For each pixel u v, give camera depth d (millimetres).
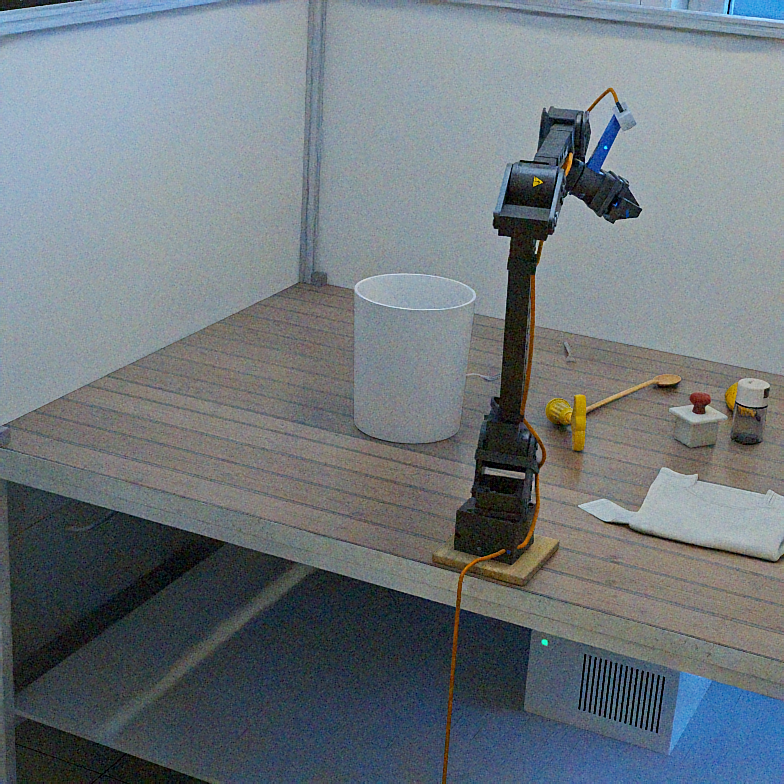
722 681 2164
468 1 3223
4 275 2638
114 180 2869
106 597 3399
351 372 3068
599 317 3339
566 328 3381
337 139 3491
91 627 3492
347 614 3260
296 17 3353
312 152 3495
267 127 3337
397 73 3377
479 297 3452
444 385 2718
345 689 2986
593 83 3189
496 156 3332
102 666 3015
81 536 3259
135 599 3642
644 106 3156
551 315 3388
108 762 3107
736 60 3047
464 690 3007
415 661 3098
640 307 3291
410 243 3488
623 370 3171
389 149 3441
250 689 2967
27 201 2653
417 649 3142
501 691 3012
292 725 2861
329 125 3489
